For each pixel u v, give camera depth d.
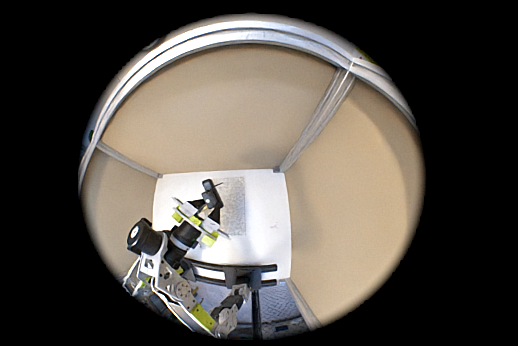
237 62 0.084
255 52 0.063
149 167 0.451
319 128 0.219
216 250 0.434
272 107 0.201
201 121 0.227
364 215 0.097
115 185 0.186
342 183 0.173
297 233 0.399
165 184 0.579
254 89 0.150
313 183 0.304
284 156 0.466
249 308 0.516
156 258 0.064
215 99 0.167
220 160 0.481
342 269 0.090
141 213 0.373
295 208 0.449
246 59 0.078
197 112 0.193
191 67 0.071
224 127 0.266
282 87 0.141
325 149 0.228
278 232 0.481
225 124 0.254
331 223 0.196
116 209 0.166
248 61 0.083
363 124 0.085
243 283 0.271
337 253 0.135
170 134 0.244
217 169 0.597
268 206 0.538
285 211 0.526
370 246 0.054
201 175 0.607
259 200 0.551
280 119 0.241
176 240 0.126
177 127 0.225
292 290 0.222
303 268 0.262
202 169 0.580
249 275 0.334
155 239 0.084
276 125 0.266
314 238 0.260
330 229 0.194
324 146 0.230
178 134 0.256
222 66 0.088
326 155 0.227
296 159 0.422
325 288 0.092
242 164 0.545
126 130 0.127
